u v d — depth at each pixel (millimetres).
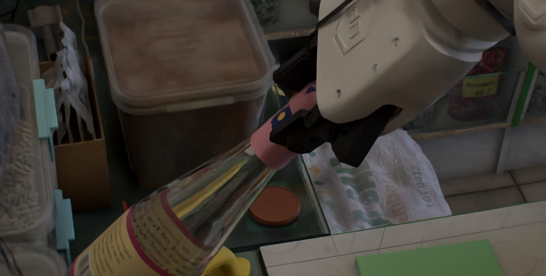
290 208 1368
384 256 1306
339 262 1313
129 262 793
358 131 648
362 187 2138
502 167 2773
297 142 709
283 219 1352
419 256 1307
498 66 2559
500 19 562
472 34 586
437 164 2724
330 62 656
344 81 637
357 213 2053
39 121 1019
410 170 2183
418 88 616
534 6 475
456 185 2753
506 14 569
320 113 678
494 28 581
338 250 1327
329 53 660
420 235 1349
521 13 484
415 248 1332
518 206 1391
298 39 2726
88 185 1339
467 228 1360
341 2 668
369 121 642
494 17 559
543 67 480
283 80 742
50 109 1036
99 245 818
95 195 1353
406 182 2169
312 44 717
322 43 672
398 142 2251
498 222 1368
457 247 1319
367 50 625
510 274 1302
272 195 1385
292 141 709
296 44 2735
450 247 1319
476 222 1368
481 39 591
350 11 656
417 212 2090
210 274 1244
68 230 1124
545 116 2662
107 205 1369
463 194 2734
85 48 1618
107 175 1336
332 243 1336
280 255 1319
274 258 1315
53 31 1616
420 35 590
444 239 1345
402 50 599
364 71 622
